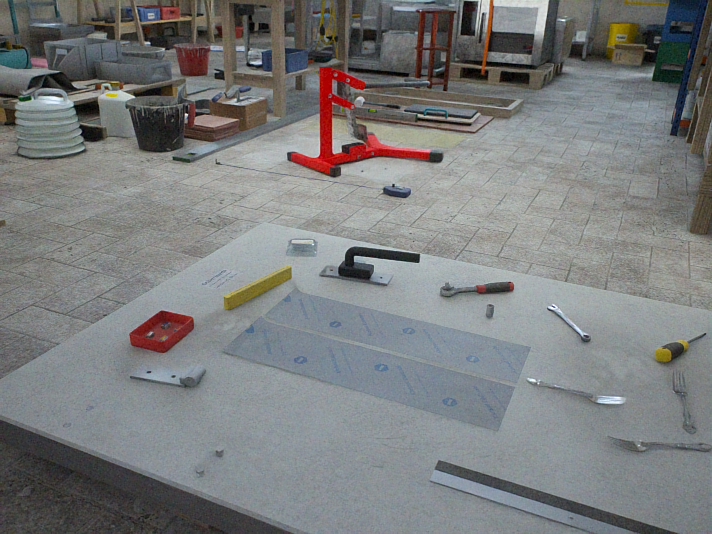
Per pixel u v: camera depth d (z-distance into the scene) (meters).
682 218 2.690
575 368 1.395
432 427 1.203
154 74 4.313
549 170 3.276
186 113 4.020
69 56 4.269
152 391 1.278
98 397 1.256
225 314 1.563
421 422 1.215
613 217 2.675
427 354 1.426
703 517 1.026
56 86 3.886
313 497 1.038
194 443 1.145
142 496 1.113
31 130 3.111
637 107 4.887
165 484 1.073
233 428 1.184
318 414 1.228
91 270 2.069
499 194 2.902
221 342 1.448
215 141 3.511
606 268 2.211
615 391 1.324
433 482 1.074
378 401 1.270
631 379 1.364
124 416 1.207
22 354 1.625
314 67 4.511
